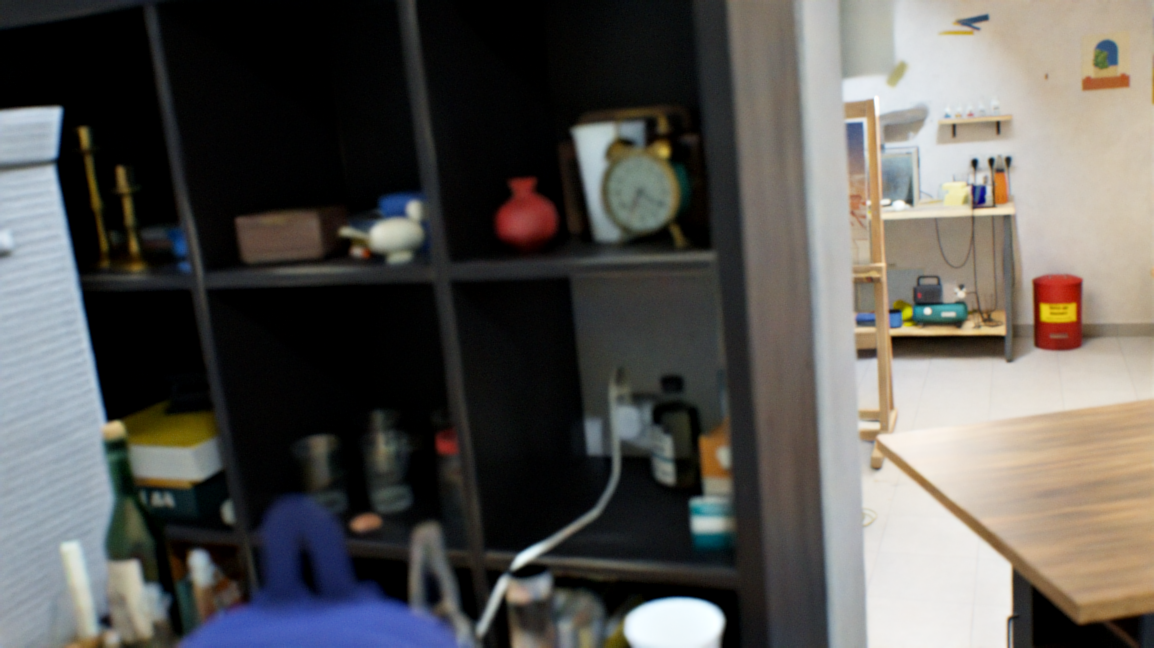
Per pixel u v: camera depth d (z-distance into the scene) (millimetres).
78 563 1197
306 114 1587
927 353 6169
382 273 1277
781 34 1291
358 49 1618
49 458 1371
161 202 1802
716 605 1615
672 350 1562
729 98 1077
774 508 1222
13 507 1320
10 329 1318
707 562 1235
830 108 1557
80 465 1416
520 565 1121
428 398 1718
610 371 1606
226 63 1426
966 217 6266
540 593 1088
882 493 4259
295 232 1381
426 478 1604
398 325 1706
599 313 1591
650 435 1473
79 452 1415
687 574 1221
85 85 1654
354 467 1685
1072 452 2081
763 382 1177
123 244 1673
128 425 1625
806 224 1424
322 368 1617
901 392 5507
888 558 3701
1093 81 5837
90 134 1546
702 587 1616
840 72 1651
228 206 1428
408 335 1704
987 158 6111
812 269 1460
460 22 1279
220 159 1414
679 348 1557
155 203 1789
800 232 1385
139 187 1504
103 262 1551
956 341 6360
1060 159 6008
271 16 1514
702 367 1551
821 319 1473
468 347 1289
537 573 1098
